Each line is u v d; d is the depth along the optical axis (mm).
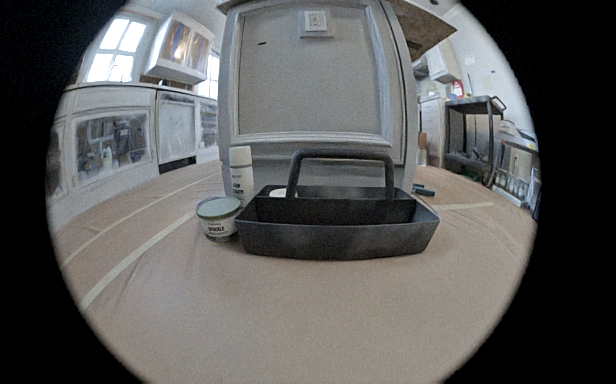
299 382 64
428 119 1381
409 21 261
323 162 478
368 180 460
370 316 144
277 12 314
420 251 242
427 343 61
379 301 165
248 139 475
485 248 147
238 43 374
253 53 388
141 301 116
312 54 366
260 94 433
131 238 265
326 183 486
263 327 143
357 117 409
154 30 652
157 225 359
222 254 284
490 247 135
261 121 460
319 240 253
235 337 121
